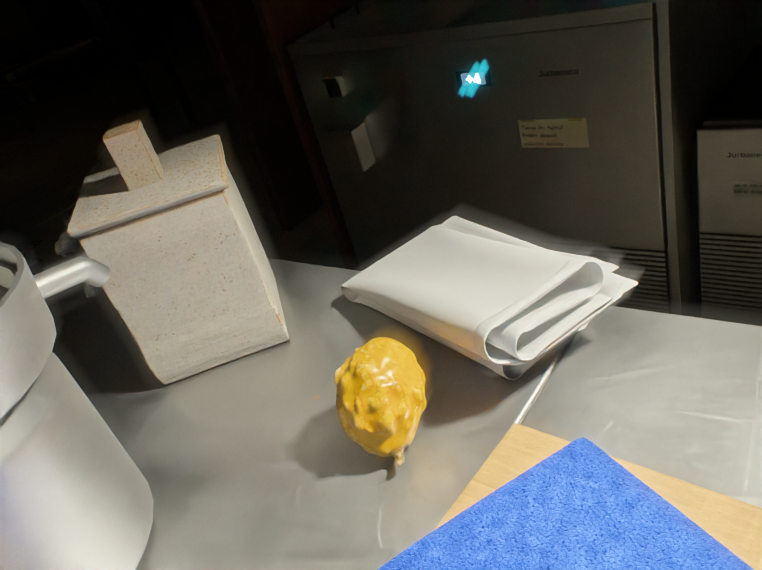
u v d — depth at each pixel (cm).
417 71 173.4
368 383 44.5
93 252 54.2
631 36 141.4
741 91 159.9
